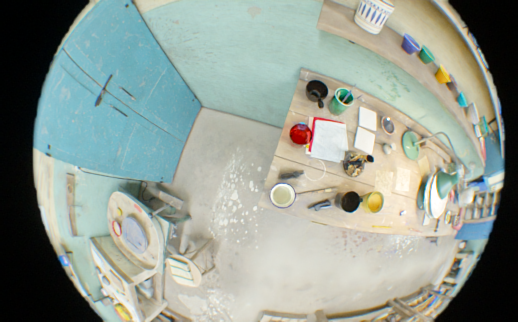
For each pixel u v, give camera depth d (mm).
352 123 701
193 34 593
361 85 638
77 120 295
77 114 285
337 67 600
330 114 709
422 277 1019
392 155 668
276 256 1281
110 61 380
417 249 1186
